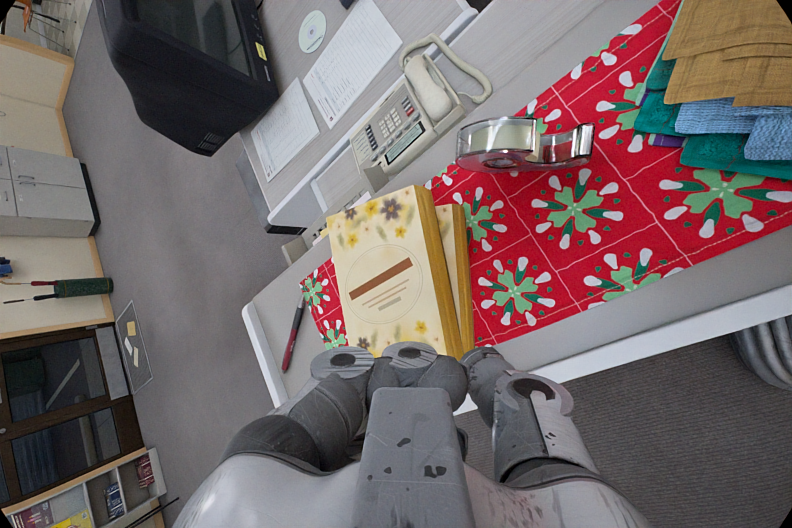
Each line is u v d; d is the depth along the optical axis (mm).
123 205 3619
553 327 293
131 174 3457
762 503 967
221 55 820
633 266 258
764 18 184
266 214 1546
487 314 324
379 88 819
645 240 253
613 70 260
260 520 57
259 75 898
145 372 3472
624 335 264
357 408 98
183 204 2851
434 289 267
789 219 212
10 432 2927
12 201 3449
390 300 292
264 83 905
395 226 284
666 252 246
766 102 189
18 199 3498
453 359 115
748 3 189
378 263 296
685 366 1052
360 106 854
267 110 1066
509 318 313
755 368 879
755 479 976
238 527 56
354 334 316
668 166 244
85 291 3693
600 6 264
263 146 1078
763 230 219
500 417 110
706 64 207
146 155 3230
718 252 231
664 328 246
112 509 2999
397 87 714
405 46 773
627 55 255
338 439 88
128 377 3760
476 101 645
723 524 1019
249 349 2387
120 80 3501
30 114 4406
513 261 309
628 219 258
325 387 95
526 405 104
